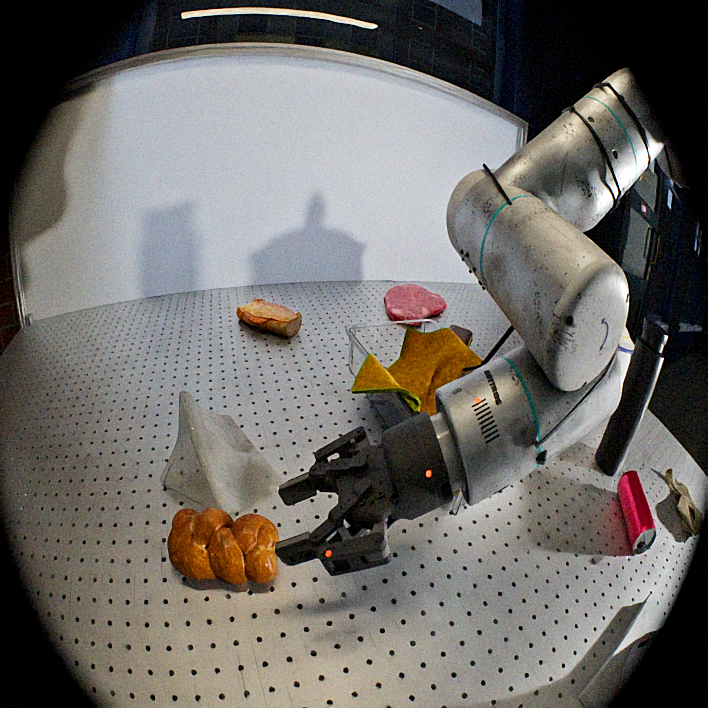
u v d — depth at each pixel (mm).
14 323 737
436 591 352
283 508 425
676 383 3093
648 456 559
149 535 348
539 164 268
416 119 951
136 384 572
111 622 248
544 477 508
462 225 320
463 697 256
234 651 270
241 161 837
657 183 1778
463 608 334
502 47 1038
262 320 757
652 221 1884
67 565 269
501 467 267
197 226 867
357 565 270
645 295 2260
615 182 233
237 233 923
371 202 1030
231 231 913
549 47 1000
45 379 523
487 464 265
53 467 370
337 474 346
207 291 947
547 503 462
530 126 1172
